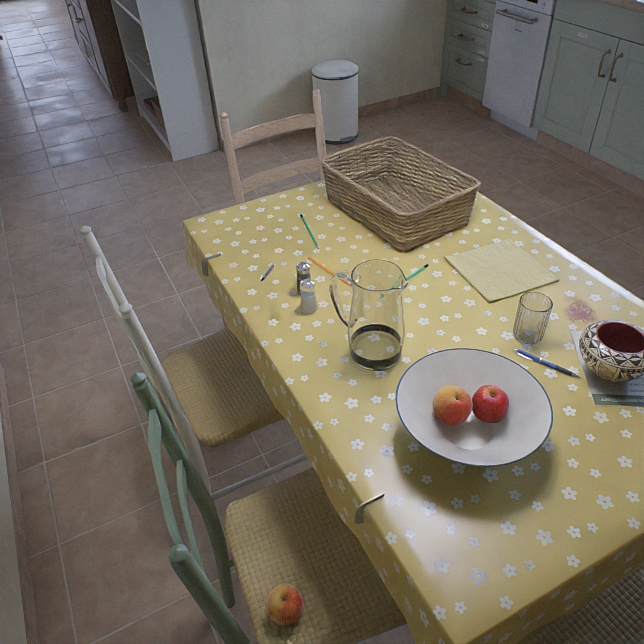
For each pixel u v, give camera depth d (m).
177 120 3.539
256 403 1.552
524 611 0.848
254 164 3.597
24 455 2.008
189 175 3.525
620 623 1.108
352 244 1.563
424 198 1.718
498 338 1.266
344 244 1.565
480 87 3.856
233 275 1.482
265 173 2.034
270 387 1.307
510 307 1.341
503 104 3.690
